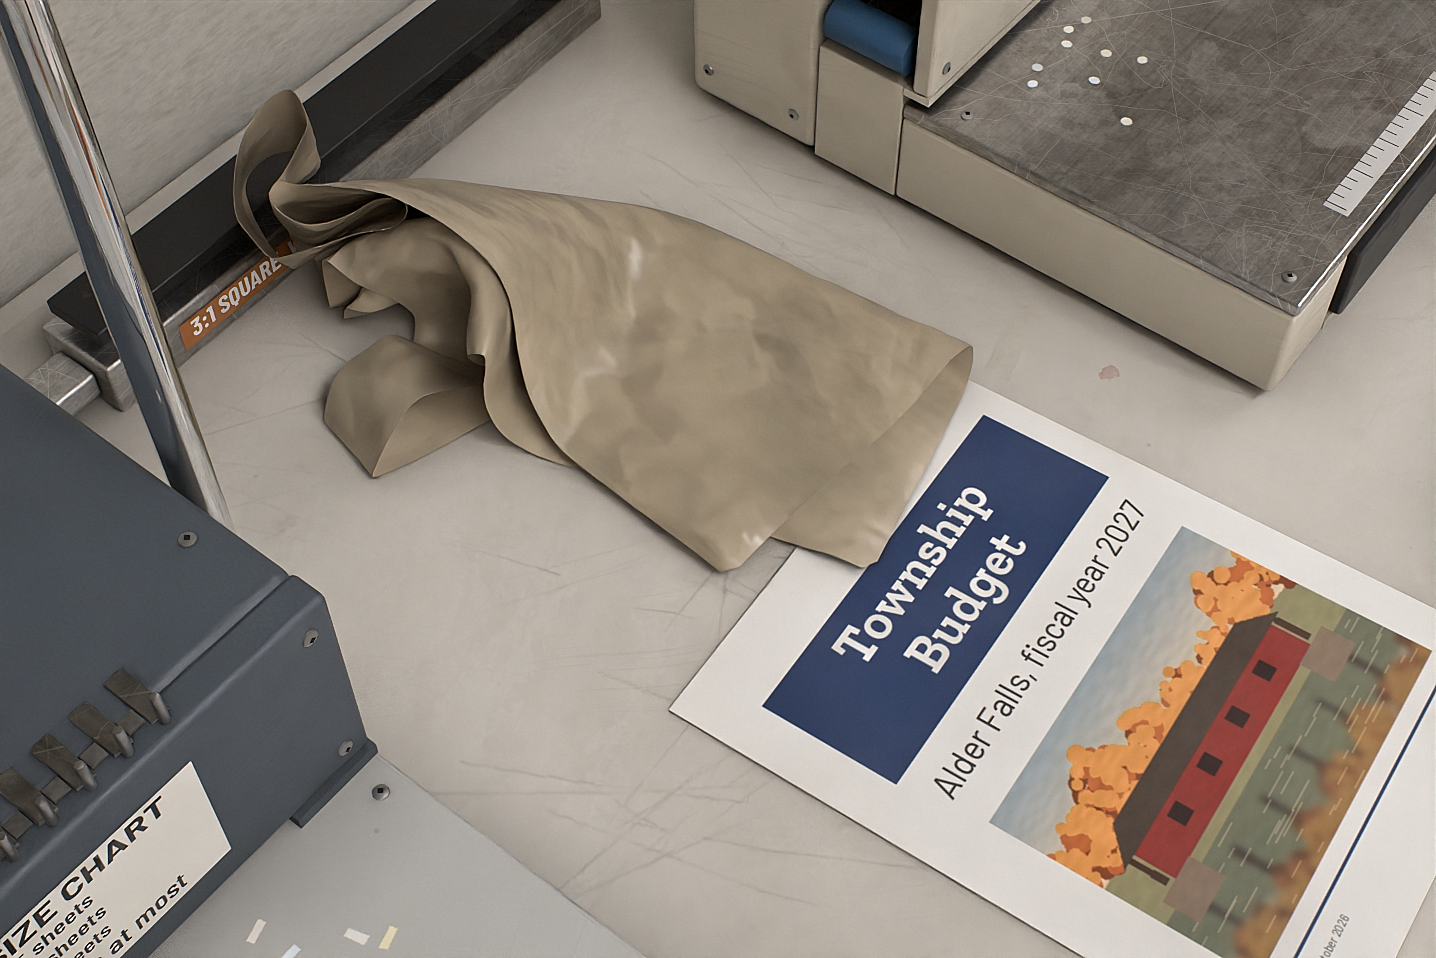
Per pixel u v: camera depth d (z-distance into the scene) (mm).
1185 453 840
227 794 613
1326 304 851
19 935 557
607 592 798
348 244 844
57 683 581
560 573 804
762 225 925
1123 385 864
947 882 718
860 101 898
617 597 796
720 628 787
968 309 892
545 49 989
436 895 646
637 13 1021
